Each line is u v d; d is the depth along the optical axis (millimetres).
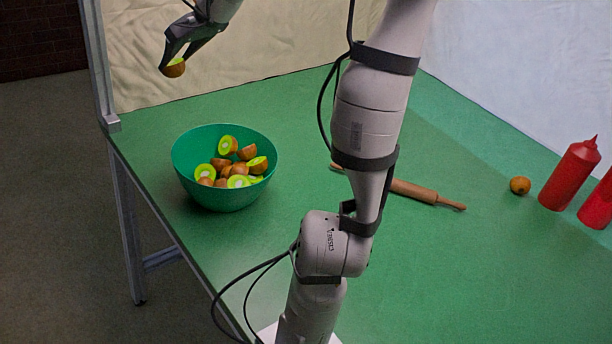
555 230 1252
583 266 1165
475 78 1694
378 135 583
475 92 1713
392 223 1187
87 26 1133
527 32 1497
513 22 1524
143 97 1396
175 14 1301
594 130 1427
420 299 1021
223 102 1499
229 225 1107
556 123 1511
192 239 1061
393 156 618
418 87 1753
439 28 1752
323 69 1759
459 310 1014
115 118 1300
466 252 1146
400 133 1503
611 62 1336
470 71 1701
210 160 1203
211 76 1501
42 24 2848
